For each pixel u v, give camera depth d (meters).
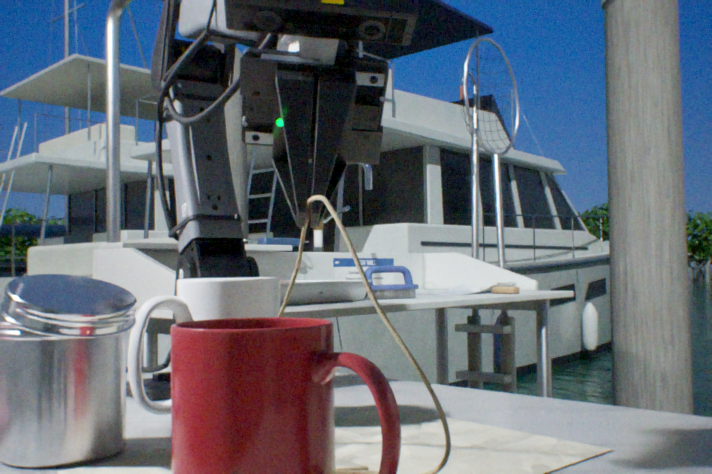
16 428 0.457
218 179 0.779
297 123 0.455
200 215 0.748
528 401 0.660
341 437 0.525
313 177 0.448
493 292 2.043
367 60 0.492
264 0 0.447
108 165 1.676
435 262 2.523
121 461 0.467
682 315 2.857
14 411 0.458
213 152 0.789
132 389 0.546
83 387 0.464
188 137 0.785
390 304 1.539
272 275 2.030
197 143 0.783
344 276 2.250
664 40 2.885
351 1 0.454
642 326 2.859
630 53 2.913
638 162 2.884
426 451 0.481
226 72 0.837
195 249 0.736
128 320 0.486
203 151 0.783
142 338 0.545
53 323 0.450
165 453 0.486
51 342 0.457
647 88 2.878
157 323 1.558
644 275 2.860
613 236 2.979
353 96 0.464
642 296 2.862
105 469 0.448
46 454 0.454
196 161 0.774
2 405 0.466
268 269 2.020
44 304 0.452
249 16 0.458
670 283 2.843
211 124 0.801
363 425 0.564
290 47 0.525
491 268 2.366
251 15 0.457
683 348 2.852
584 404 0.642
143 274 1.498
